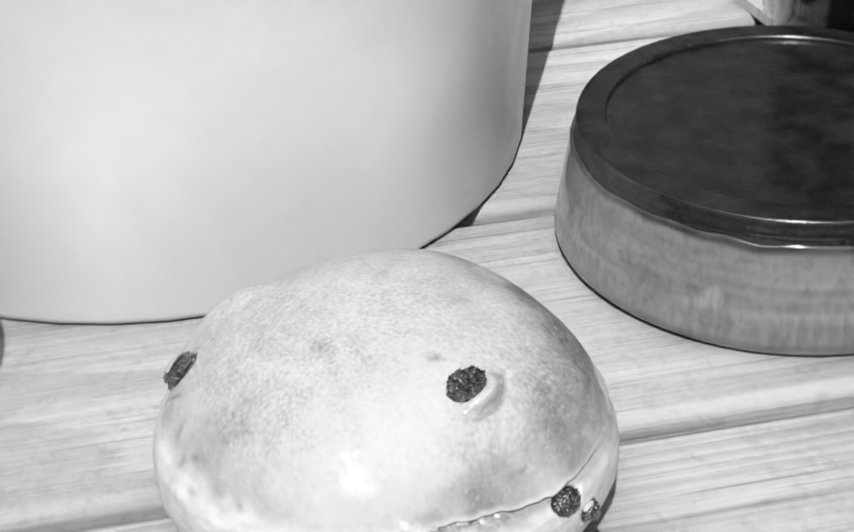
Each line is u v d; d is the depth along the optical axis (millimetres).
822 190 412
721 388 403
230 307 362
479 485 327
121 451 389
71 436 394
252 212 419
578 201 438
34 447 391
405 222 447
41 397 407
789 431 389
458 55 435
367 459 324
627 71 466
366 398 329
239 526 329
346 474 323
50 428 397
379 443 325
